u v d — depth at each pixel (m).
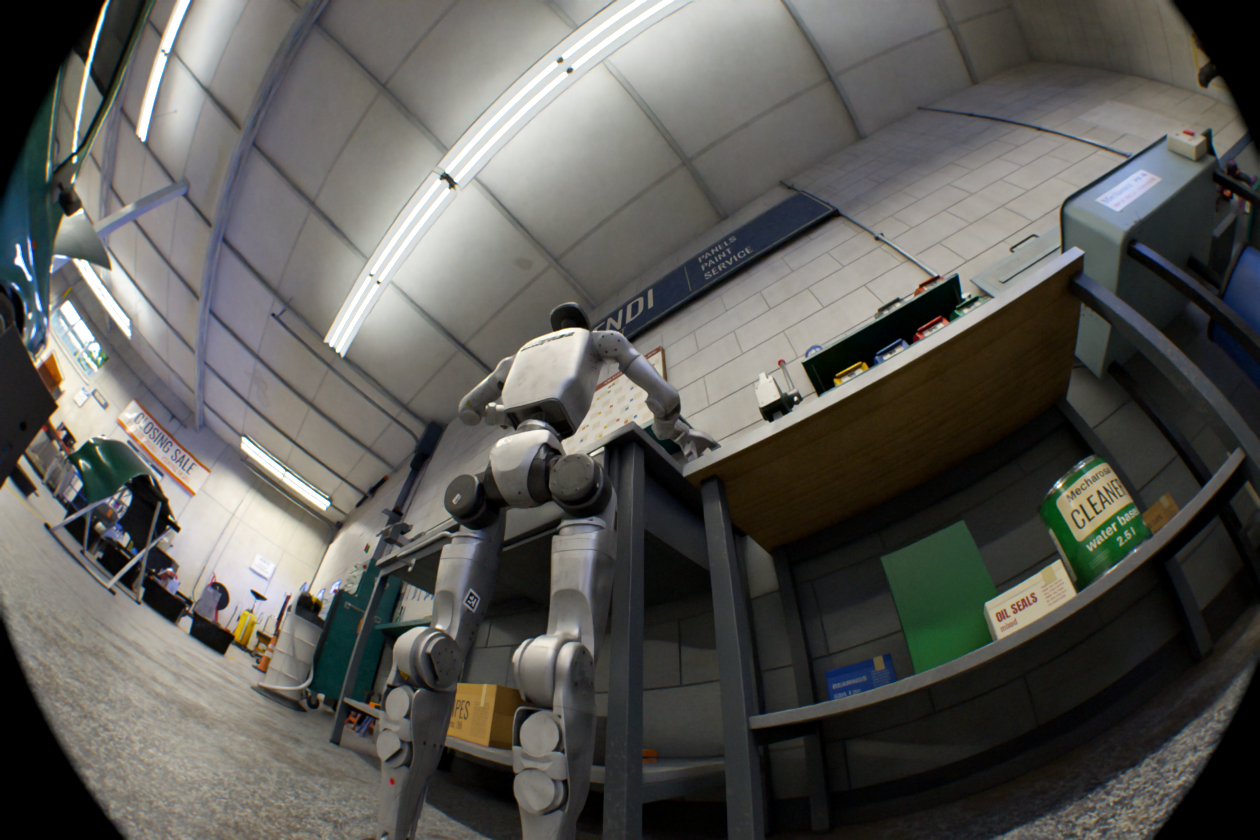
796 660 0.757
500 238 3.208
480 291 3.561
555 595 0.495
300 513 6.431
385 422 4.805
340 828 0.247
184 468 4.264
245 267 3.005
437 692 0.415
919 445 0.731
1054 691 0.340
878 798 0.441
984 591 0.430
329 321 3.690
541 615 1.485
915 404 0.651
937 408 0.657
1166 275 0.231
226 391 4.417
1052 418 0.629
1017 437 0.688
